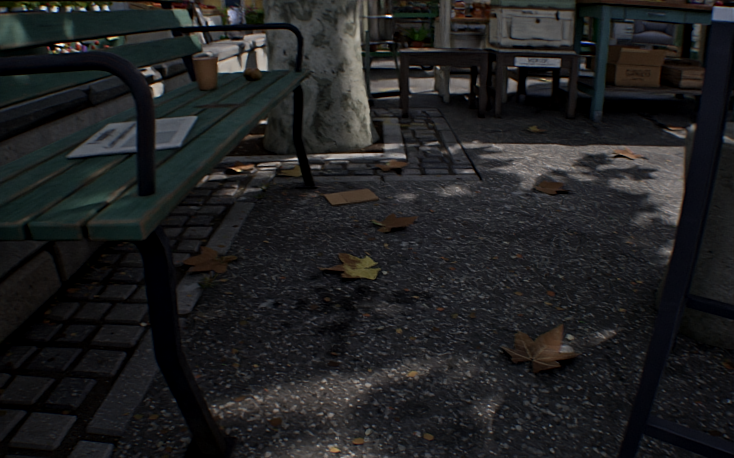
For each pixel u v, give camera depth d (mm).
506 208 1860
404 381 1006
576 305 1243
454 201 1933
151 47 1559
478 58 3254
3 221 577
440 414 916
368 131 2748
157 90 2008
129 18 1457
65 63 585
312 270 1446
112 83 1645
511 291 1318
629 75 3338
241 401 952
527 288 1329
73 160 835
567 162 2410
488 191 2032
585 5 3359
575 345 1092
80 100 1433
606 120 3369
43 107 1257
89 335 1158
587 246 1553
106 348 1112
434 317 1217
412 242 1606
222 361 1065
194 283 1382
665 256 1473
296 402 952
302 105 1992
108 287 1363
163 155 838
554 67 3262
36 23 1019
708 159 543
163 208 632
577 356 1055
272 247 1588
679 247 592
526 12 3208
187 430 877
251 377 1019
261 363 1062
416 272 1426
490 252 1531
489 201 1929
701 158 548
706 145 540
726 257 1011
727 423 841
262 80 1735
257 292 1336
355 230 1699
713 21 498
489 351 1087
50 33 1062
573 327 1156
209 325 1193
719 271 1026
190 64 1933
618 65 3311
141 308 1265
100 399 954
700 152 546
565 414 898
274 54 2505
